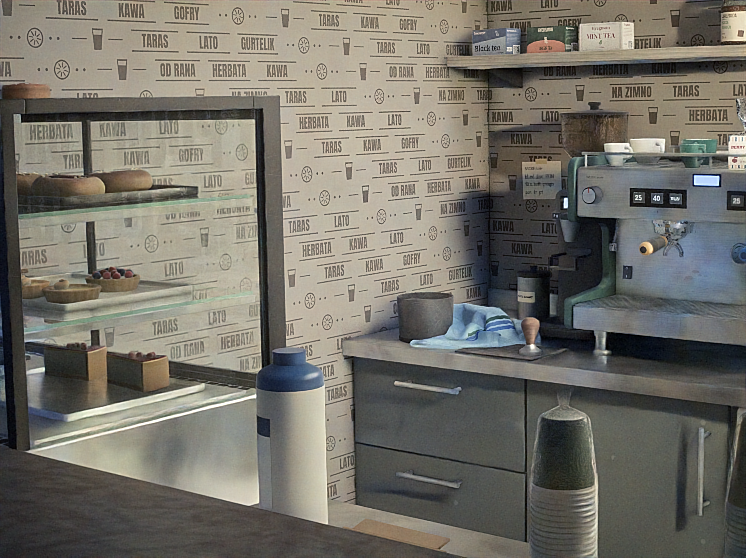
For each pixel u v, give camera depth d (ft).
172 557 4.330
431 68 12.930
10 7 9.269
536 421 11.106
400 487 12.095
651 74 12.513
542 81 13.258
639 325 10.756
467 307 12.445
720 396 9.905
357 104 12.135
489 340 11.772
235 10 10.907
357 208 12.227
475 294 13.722
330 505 7.142
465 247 13.538
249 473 6.994
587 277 12.185
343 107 11.993
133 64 10.136
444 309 11.868
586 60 12.032
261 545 4.436
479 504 11.562
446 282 13.331
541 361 10.991
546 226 13.406
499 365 11.119
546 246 13.430
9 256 5.779
